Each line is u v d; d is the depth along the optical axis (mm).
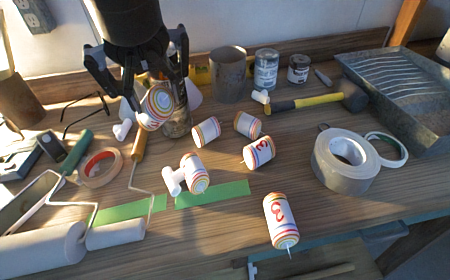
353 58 684
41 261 302
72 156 473
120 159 479
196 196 412
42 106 661
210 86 725
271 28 711
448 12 793
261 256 470
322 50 771
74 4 575
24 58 633
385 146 474
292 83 682
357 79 587
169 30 244
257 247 347
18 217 394
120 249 350
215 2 633
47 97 695
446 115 532
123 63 235
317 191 403
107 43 211
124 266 331
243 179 435
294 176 432
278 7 674
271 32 719
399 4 740
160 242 354
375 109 572
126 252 346
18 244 306
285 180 426
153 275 340
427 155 439
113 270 328
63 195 437
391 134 500
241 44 726
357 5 716
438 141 403
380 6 732
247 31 703
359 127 525
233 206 393
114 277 322
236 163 468
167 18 637
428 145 415
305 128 536
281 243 308
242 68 591
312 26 732
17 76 578
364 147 410
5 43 522
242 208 389
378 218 365
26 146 513
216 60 668
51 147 482
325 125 539
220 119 587
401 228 1188
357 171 370
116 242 338
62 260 307
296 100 579
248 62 716
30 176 482
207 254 335
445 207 392
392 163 424
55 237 310
